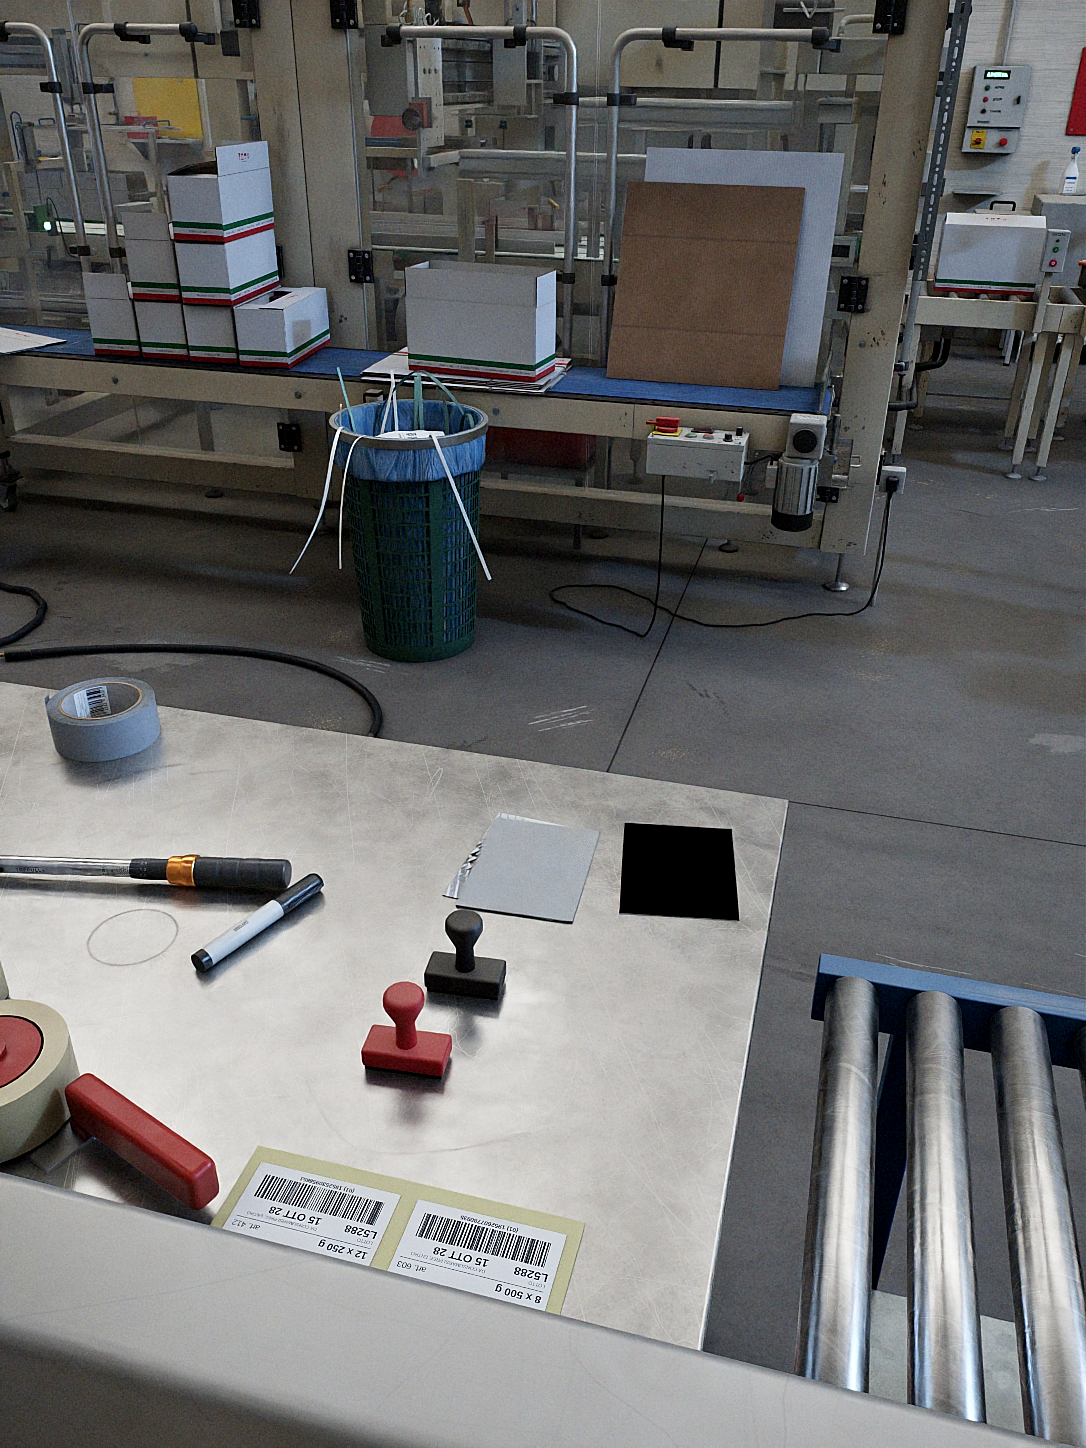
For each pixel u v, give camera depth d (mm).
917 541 4261
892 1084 1152
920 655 3420
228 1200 748
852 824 2641
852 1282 817
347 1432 91
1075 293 4979
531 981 934
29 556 4002
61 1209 107
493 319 3227
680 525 3864
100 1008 900
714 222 3317
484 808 1152
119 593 3733
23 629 3439
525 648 3422
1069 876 2480
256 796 1165
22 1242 104
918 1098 973
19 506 4452
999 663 3381
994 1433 91
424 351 3342
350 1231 728
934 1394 749
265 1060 856
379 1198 750
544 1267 708
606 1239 729
